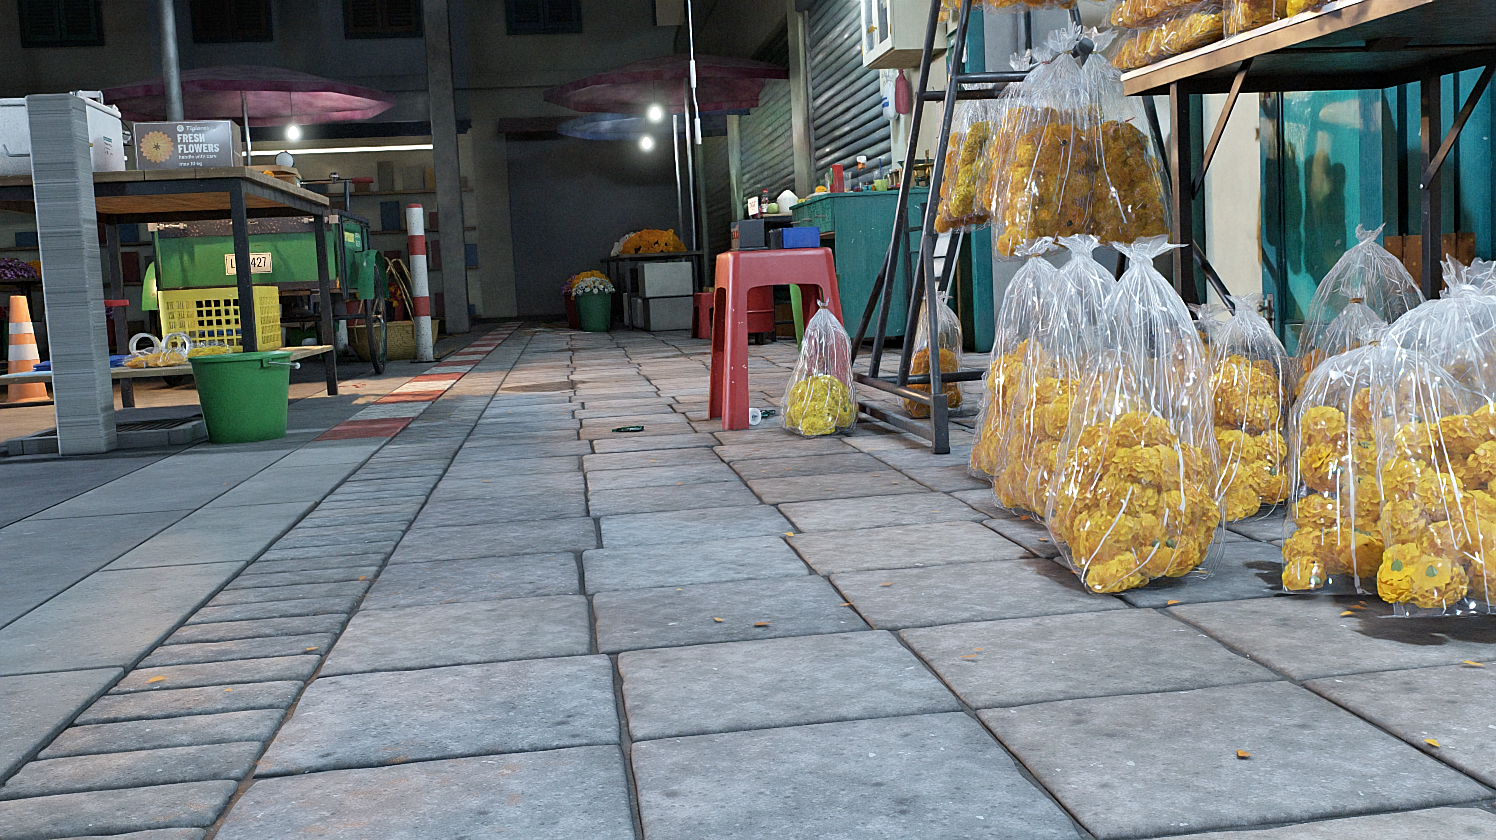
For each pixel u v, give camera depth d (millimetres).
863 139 9121
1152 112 3312
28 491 3086
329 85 11239
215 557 2159
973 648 1444
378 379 6591
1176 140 2544
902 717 1229
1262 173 3297
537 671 1438
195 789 1137
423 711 1319
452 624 1658
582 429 3838
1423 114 2643
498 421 4204
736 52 14481
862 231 6797
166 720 1334
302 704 1362
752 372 5800
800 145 11047
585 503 2554
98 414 3802
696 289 11831
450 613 1715
